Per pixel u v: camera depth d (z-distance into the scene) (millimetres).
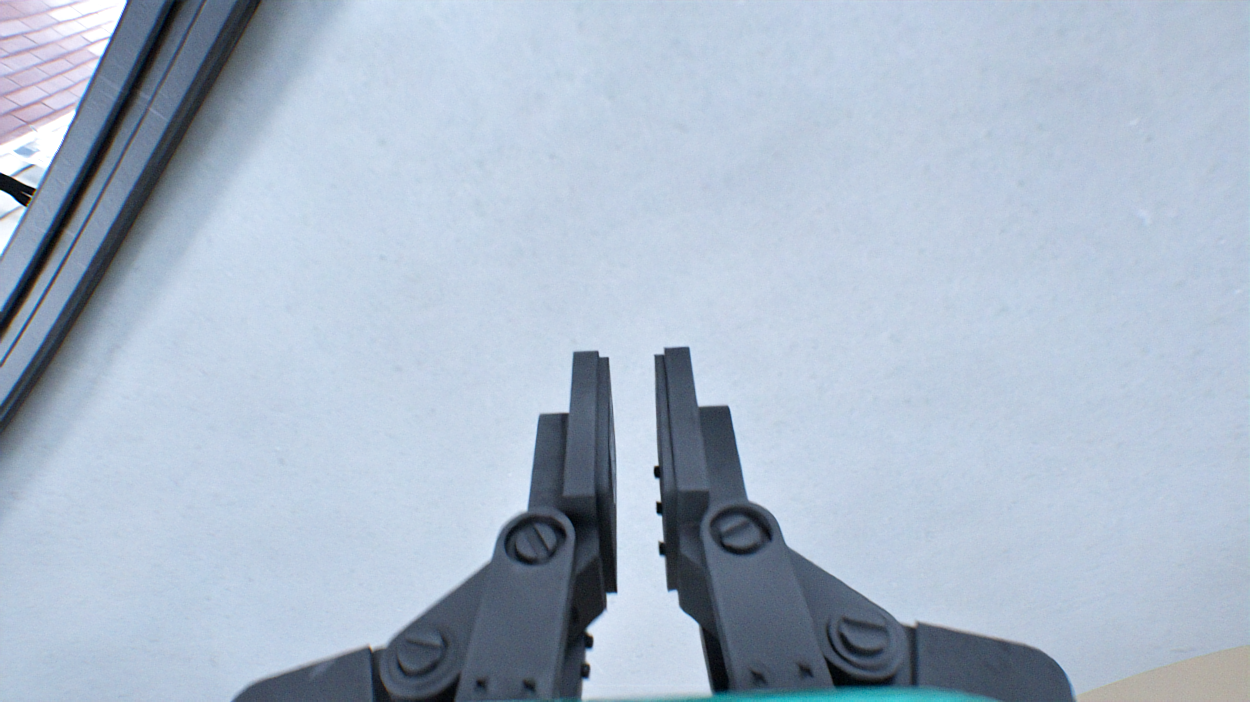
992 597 395
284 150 231
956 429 315
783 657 94
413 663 99
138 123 206
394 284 263
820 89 223
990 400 305
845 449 321
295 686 102
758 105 226
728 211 248
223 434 306
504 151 233
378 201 243
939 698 83
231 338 276
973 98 226
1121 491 344
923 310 276
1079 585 390
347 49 213
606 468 119
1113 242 260
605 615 397
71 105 5874
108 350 278
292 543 351
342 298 266
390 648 103
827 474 331
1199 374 299
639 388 296
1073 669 445
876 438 318
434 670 100
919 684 98
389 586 375
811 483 335
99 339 274
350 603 383
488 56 215
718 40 214
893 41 215
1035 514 352
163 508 334
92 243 228
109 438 306
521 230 250
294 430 306
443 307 269
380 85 219
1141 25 215
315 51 213
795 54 217
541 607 101
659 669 433
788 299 271
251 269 257
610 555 125
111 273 257
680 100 224
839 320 278
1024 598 396
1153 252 263
